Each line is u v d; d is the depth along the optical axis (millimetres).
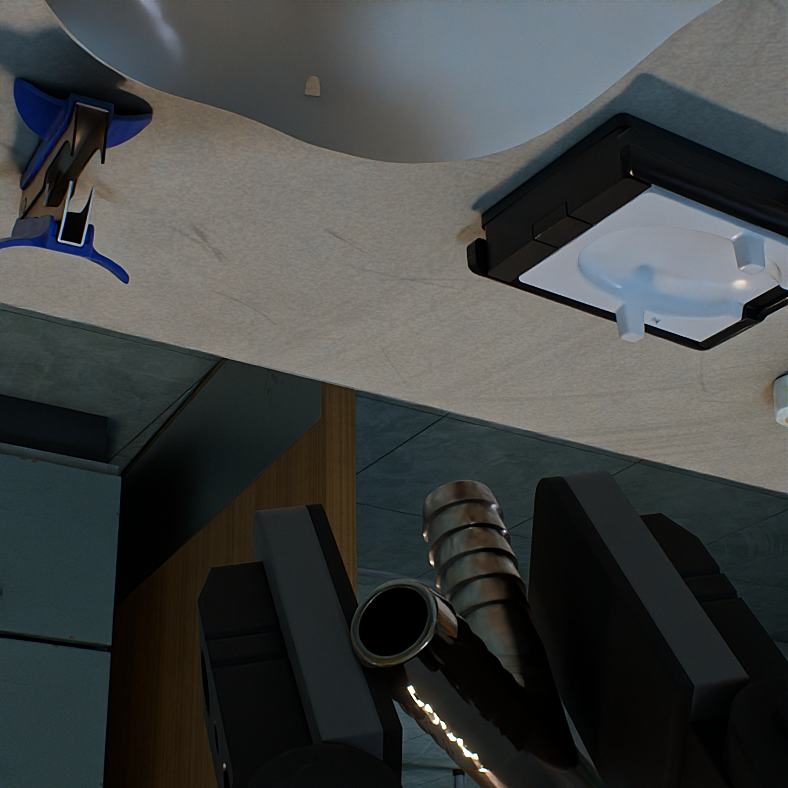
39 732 2110
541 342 558
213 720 139
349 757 118
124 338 2190
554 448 2582
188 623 2162
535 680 153
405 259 502
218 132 435
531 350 564
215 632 140
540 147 445
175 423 2390
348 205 472
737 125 437
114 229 482
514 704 138
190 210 472
